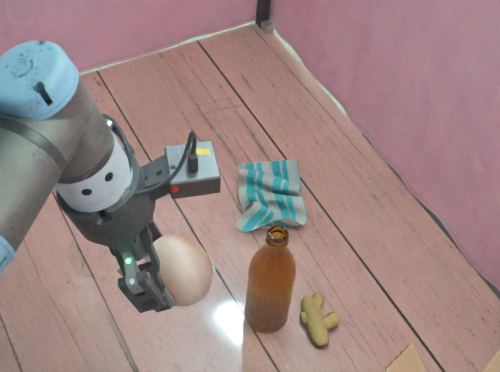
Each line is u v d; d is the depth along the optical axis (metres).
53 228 1.124
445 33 1.006
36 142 0.508
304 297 1.051
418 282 1.102
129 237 0.636
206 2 1.378
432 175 1.148
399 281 1.101
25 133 0.506
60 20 1.241
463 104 1.024
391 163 1.242
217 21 1.422
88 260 1.091
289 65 1.393
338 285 1.090
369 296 1.081
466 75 0.995
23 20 1.201
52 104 0.510
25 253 1.091
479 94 0.989
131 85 1.333
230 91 1.339
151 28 1.350
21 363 0.979
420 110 1.120
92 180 0.577
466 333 1.050
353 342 1.032
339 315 1.058
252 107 1.316
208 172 0.624
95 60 1.343
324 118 1.309
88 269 1.081
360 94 1.248
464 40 0.971
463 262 1.129
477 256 1.108
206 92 1.333
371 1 1.131
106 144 0.573
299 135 1.279
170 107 1.304
